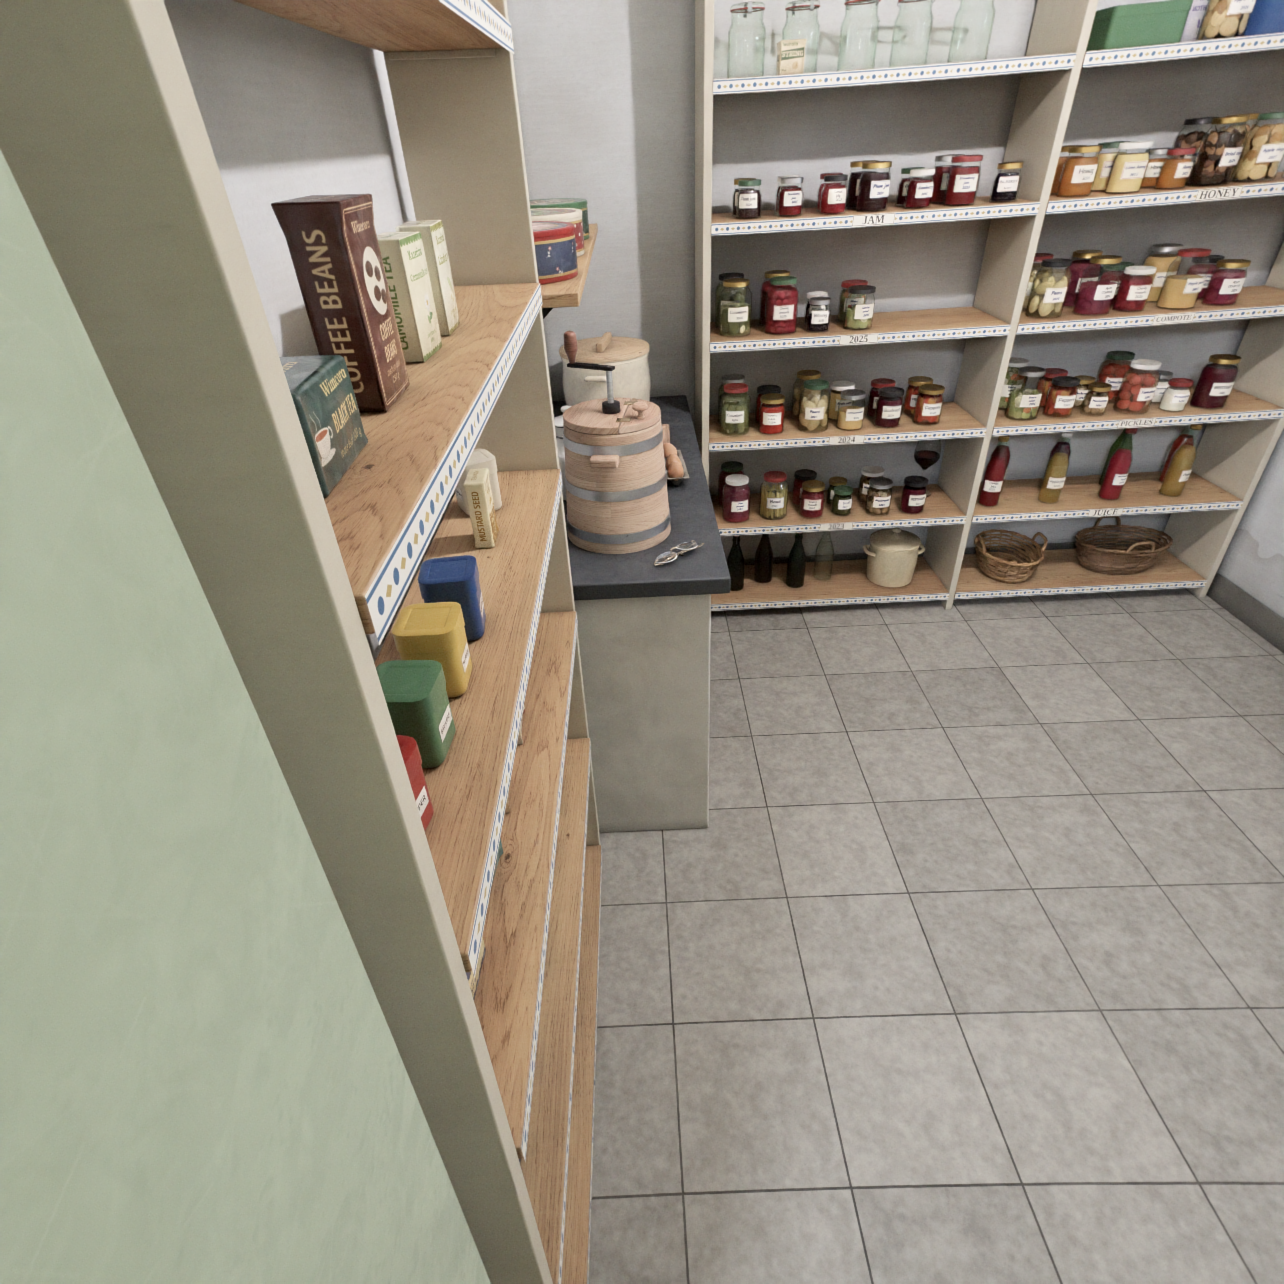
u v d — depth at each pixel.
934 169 2.145
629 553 1.694
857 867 1.920
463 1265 0.403
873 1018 1.599
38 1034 0.138
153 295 0.273
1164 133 2.347
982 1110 1.450
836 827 2.031
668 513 1.751
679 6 2.146
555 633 1.430
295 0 0.628
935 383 2.740
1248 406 2.544
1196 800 2.069
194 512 0.319
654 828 2.039
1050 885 1.857
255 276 0.669
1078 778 2.150
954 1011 1.607
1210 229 2.496
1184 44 1.974
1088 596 2.951
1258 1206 1.326
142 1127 0.163
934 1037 1.563
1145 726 2.320
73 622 0.149
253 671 0.366
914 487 2.695
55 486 0.146
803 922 1.794
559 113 2.271
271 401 0.297
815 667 2.637
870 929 1.772
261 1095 0.210
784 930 1.778
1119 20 2.015
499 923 0.904
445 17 0.734
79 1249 0.147
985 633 2.769
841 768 2.216
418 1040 0.555
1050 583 2.891
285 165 0.743
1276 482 2.603
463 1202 0.710
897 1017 1.599
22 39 0.235
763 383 2.723
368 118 0.992
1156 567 2.956
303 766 0.402
